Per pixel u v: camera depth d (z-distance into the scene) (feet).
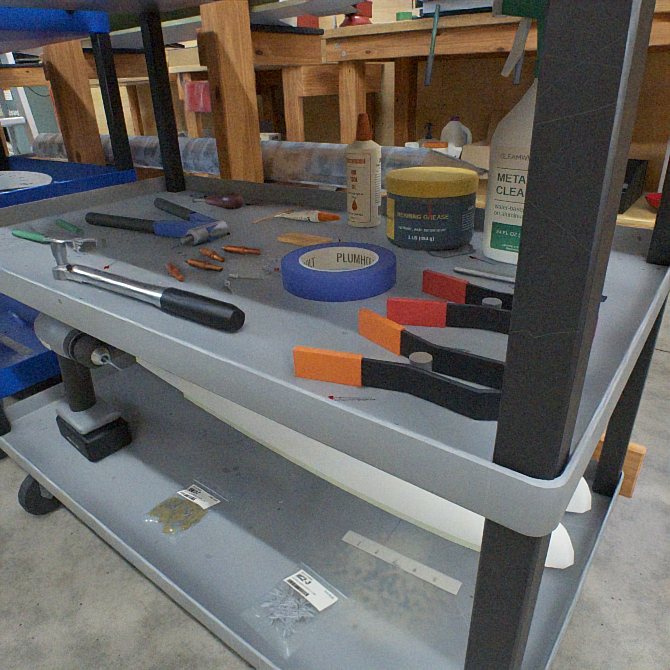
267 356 1.304
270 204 2.924
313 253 1.826
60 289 1.797
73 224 2.676
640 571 2.565
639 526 2.826
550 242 0.608
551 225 0.600
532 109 1.639
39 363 3.419
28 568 2.703
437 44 6.448
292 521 2.231
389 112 9.632
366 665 1.660
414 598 1.875
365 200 2.327
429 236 2.013
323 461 2.409
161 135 3.233
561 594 1.862
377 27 6.734
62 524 2.983
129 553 2.014
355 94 7.571
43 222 2.749
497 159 1.762
